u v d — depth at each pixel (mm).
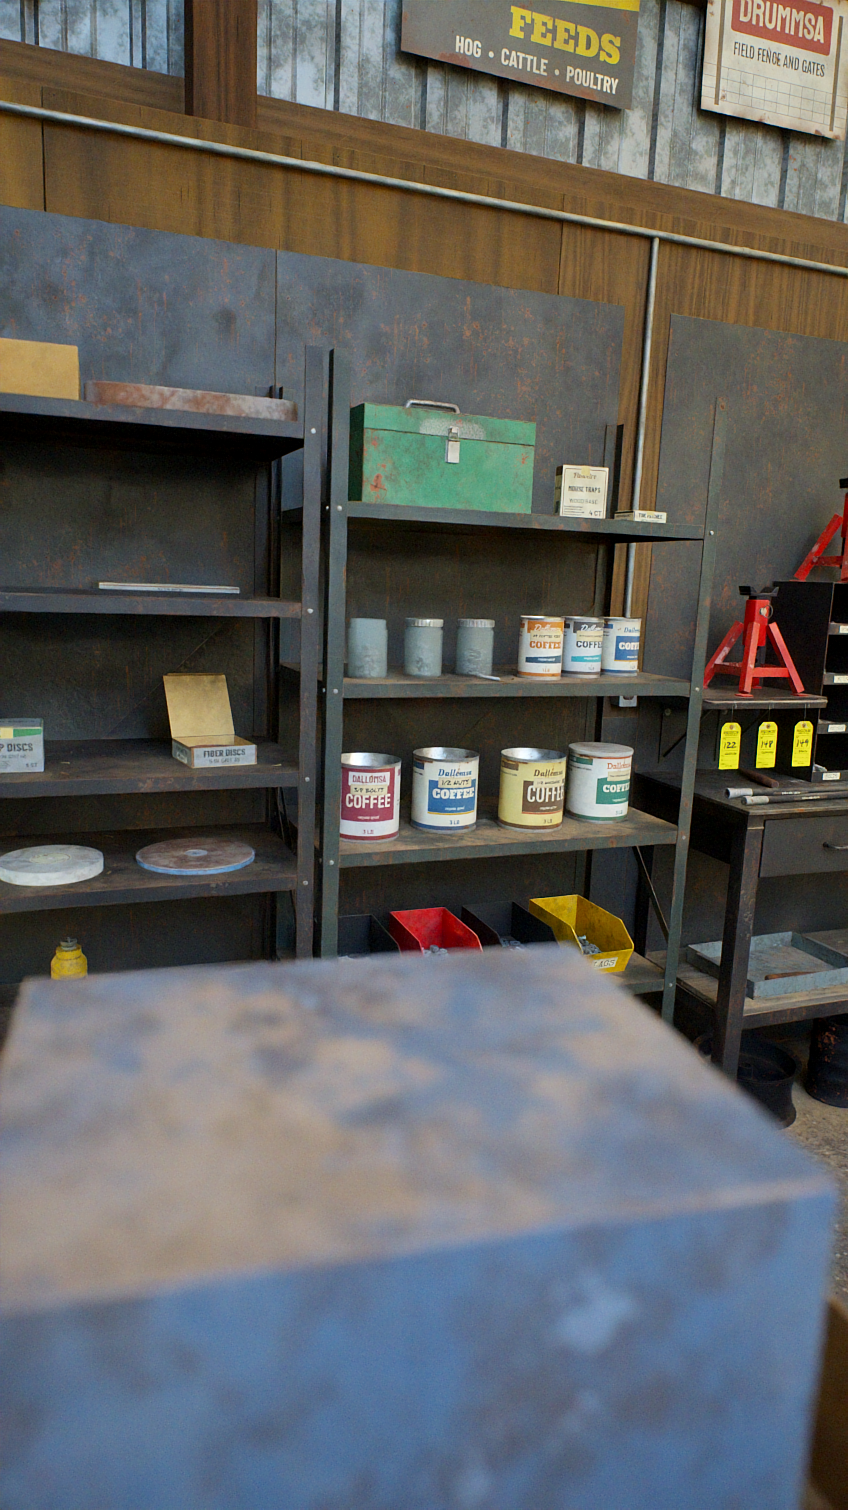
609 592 2646
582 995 697
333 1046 607
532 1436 464
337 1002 670
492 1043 619
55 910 2293
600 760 2356
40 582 2151
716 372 2671
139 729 2287
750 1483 508
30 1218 436
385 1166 485
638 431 2607
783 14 2713
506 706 2625
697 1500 500
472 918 2457
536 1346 455
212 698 2142
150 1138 501
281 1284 413
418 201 2299
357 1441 438
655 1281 466
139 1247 420
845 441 2871
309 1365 424
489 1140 511
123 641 2237
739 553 2807
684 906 2972
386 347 2332
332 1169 480
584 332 2509
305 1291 417
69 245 2052
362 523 2384
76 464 2134
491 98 2505
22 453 2091
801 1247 486
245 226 2172
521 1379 456
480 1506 464
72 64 2126
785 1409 504
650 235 2507
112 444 2148
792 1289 490
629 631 2349
